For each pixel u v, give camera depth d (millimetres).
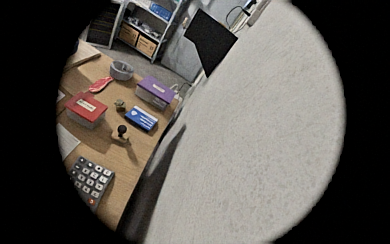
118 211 290
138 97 598
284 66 218
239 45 646
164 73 2602
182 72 2866
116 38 2292
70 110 328
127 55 2264
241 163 187
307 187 95
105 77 552
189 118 747
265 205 120
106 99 486
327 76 129
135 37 2275
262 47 356
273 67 249
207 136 359
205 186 234
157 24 2431
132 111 505
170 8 2232
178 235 211
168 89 658
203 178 256
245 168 175
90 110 360
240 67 436
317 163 99
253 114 228
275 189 121
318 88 135
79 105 347
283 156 134
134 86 629
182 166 403
